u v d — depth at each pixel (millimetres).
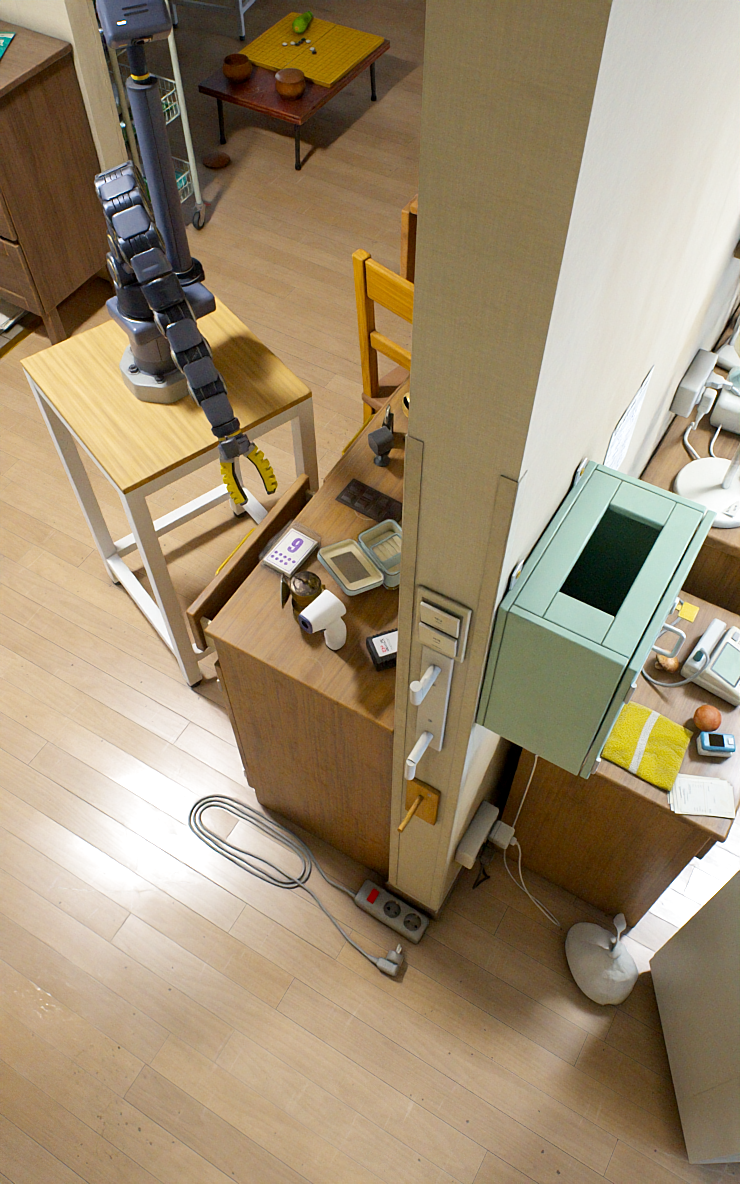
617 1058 1952
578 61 573
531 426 827
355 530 1734
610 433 1275
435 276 754
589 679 1074
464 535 989
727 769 1653
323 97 3632
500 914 2119
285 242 3519
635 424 1456
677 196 963
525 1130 1879
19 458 2913
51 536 2739
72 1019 2001
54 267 2980
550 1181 1829
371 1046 1968
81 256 3064
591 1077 1932
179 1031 1987
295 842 2215
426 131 663
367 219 3595
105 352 1999
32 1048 1970
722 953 1586
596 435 1175
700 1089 1714
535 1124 1885
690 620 1227
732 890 1533
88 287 3377
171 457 1828
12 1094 1921
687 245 1157
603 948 1956
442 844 1728
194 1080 1934
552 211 657
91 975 2052
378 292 2111
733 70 939
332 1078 1935
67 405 1910
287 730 1785
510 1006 2010
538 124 616
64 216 2926
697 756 1667
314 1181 1832
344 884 2159
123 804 2272
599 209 711
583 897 2120
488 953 2072
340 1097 1915
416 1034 1981
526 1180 1831
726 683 1696
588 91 583
